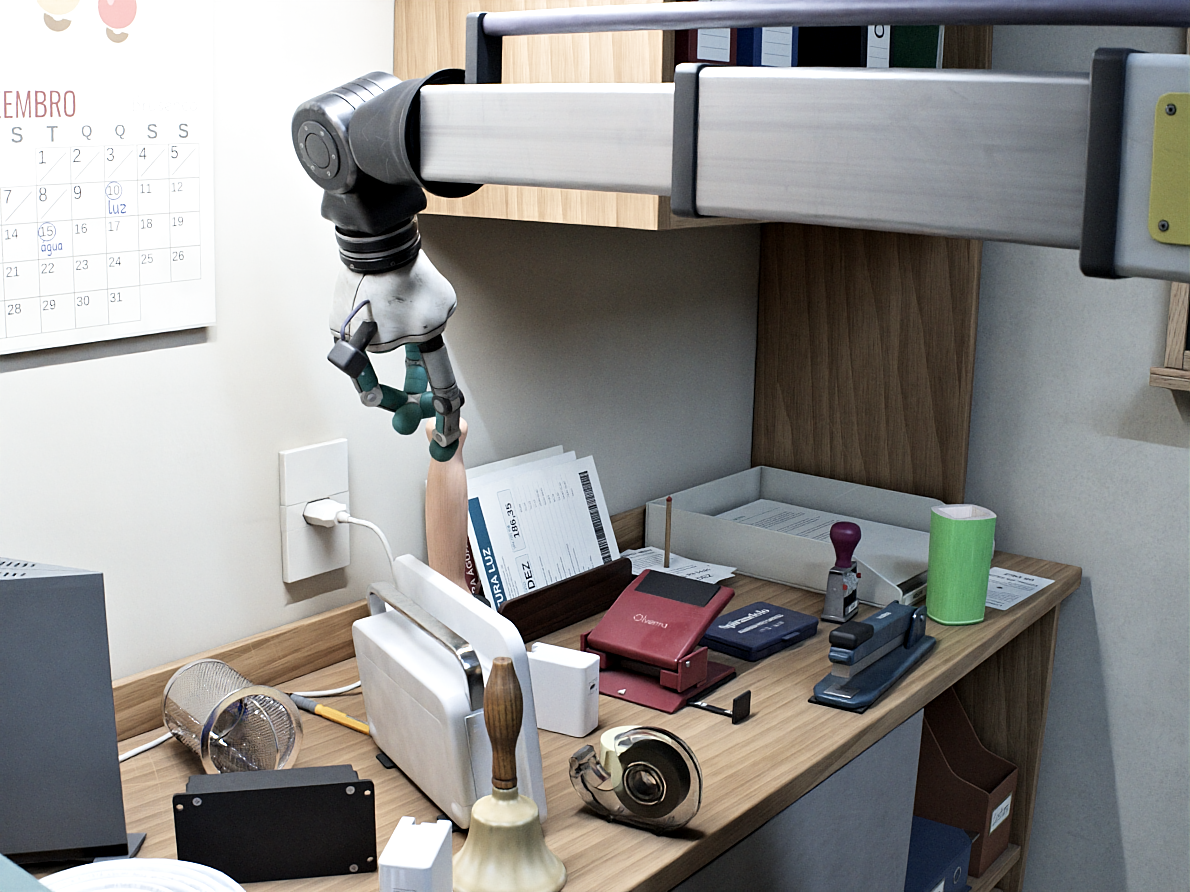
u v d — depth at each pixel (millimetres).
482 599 1207
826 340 1780
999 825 1663
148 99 1053
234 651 1200
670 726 1184
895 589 1470
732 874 1042
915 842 1581
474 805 923
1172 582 1588
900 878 1326
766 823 1075
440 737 971
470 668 950
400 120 869
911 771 1299
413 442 1363
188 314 1117
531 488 1424
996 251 1663
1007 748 1709
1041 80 579
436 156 867
